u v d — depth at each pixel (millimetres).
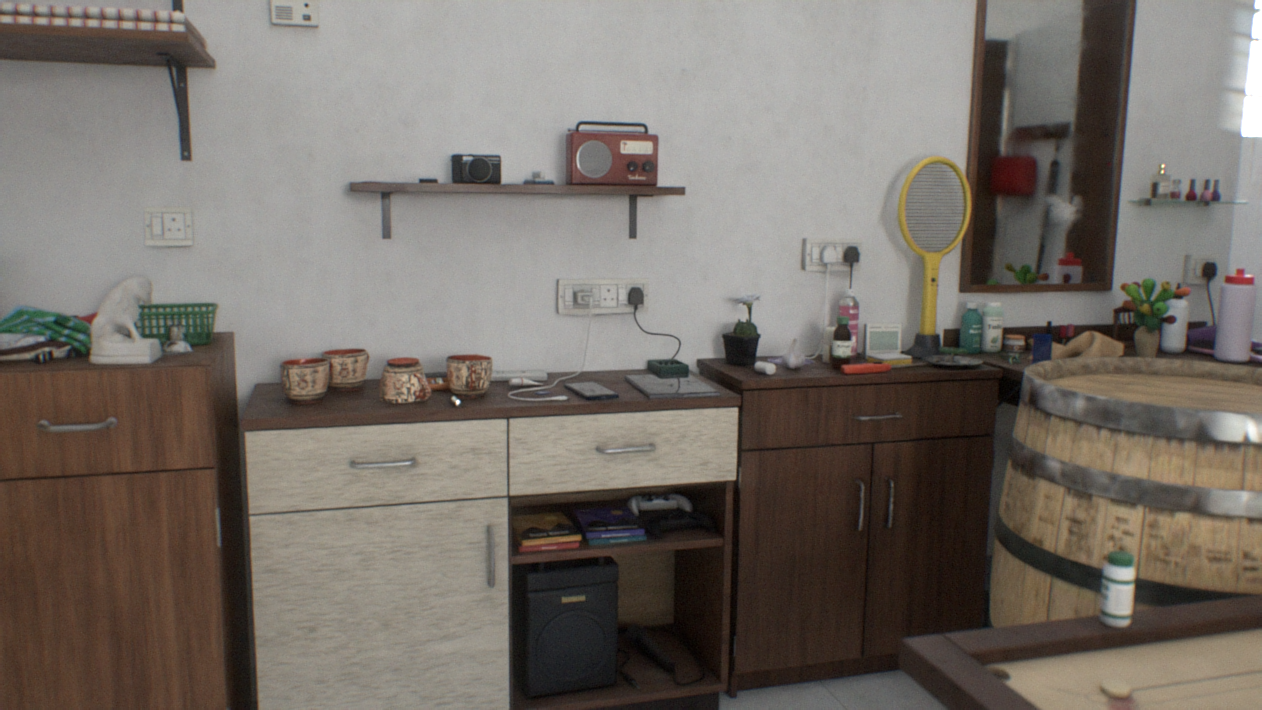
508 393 2272
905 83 2704
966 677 1219
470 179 2325
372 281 2402
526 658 2296
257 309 2340
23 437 1816
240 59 2250
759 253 2663
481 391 2218
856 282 2754
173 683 1954
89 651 1902
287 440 2017
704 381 2445
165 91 2219
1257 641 1377
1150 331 2677
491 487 2148
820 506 2470
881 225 2749
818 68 2630
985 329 2810
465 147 2414
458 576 2157
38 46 1910
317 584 2077
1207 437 1720
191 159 2250
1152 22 2887
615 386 2369
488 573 2175
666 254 2593
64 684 1899
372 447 2066
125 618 1911
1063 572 1874
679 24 2511
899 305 2801
